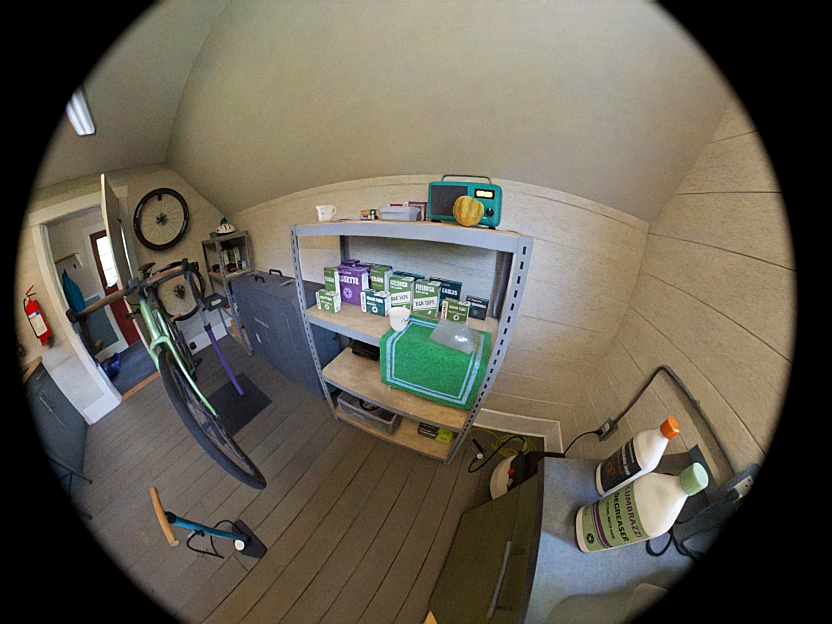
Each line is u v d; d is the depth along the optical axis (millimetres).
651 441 99
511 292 467
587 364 765
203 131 518
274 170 911
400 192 865
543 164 512
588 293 667
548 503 171
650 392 311
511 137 476
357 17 162
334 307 856
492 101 378
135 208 565
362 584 267
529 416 1042
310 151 759
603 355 704
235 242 1740
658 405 250
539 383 933
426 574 331
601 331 681
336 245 1134
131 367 847
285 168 891
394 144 666
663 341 308
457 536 464
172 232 1065
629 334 529
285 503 595
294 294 1019
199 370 1312
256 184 1059
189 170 859
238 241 1694
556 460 248
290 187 1062
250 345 1727
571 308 730
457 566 271
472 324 818
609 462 165
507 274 776
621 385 498
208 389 1155
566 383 857
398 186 856
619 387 508
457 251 875
